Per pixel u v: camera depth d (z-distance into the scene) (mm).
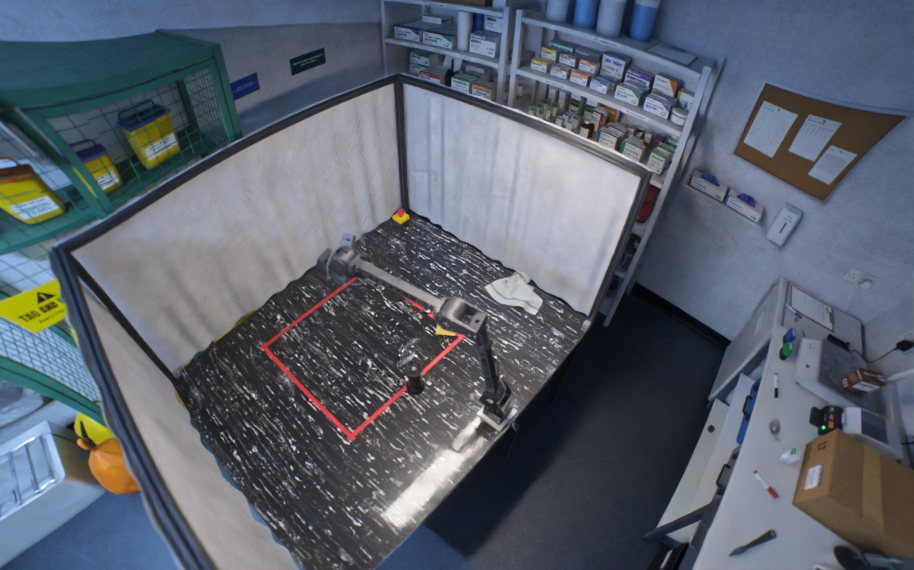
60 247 970
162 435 916
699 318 2823
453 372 1718
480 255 2173
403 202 2348
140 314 1350
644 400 2516
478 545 1941
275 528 1252
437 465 1458
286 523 1270
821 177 1690
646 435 2355
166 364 1582
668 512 1875
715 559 1105
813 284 2022
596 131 2276
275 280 1910
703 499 1621
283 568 993
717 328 2748
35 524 1675
